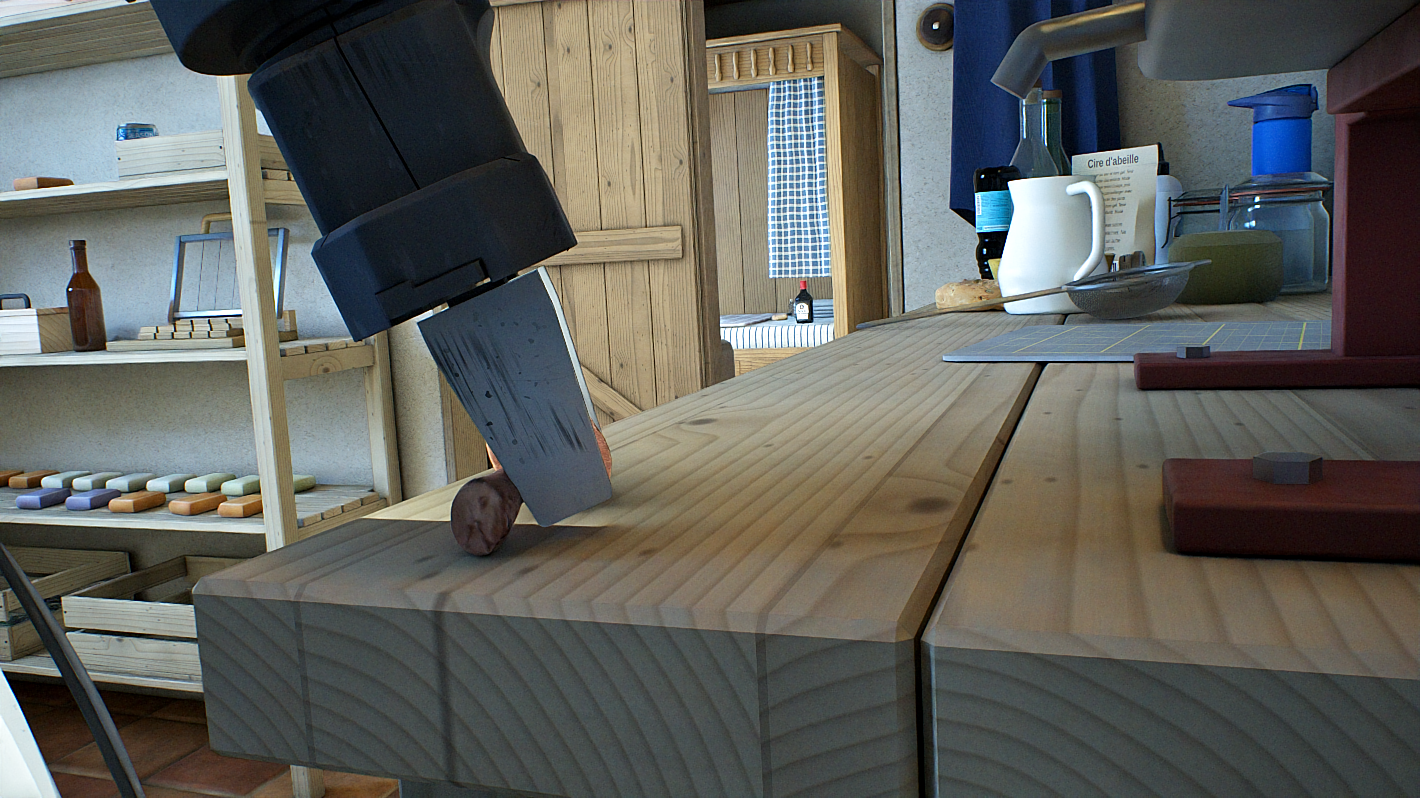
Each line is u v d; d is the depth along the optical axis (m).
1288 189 1.102
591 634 0.223
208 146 1.839
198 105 2.231
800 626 0.209
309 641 0.249
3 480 2.404
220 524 1.909
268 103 0.243
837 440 0.404
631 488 0.338
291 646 0.251
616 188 3.454
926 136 1.747
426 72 0.243
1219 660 0.183
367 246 0.231
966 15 1.646
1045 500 0.293
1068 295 1.027
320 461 2.248
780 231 5.621
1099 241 0.979
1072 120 1.615
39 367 2.482
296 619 0.249
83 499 2.088
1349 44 0.378
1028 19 1.615
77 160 2.362
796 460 0.369
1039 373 0.609
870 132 6.212
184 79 2.235
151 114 2.276
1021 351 0.660
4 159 2.435
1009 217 1.382
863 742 0.206
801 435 0.420
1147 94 1.629
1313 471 0.243
